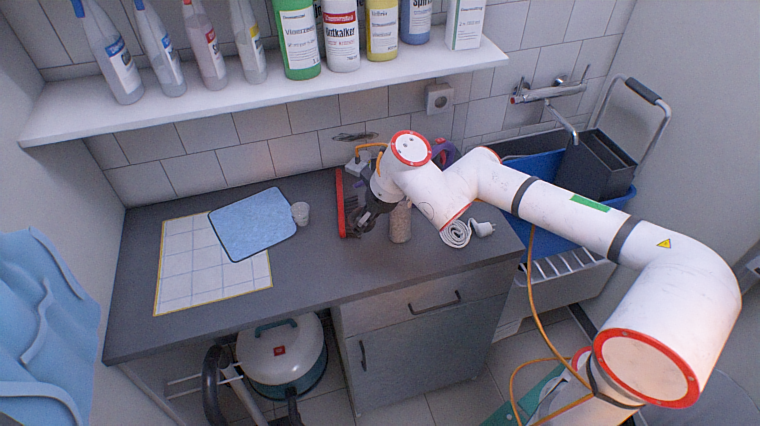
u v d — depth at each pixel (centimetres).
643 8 130.8
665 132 132.9
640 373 52.5
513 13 122.7
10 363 60.1
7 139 81.0
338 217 121.3
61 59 96.9
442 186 77.2
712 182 121.6
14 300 62.9
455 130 146.2
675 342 48.2
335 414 172.6
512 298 152.8
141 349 97.5
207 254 116.2
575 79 146.9
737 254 119.2
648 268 59.6
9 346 61.8
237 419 171.8
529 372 183.3
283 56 94.2
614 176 133.3
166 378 125.5
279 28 89.5
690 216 130.9
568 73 144.1
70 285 80.4
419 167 77.8
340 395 177.7
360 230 94.1
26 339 64.2
